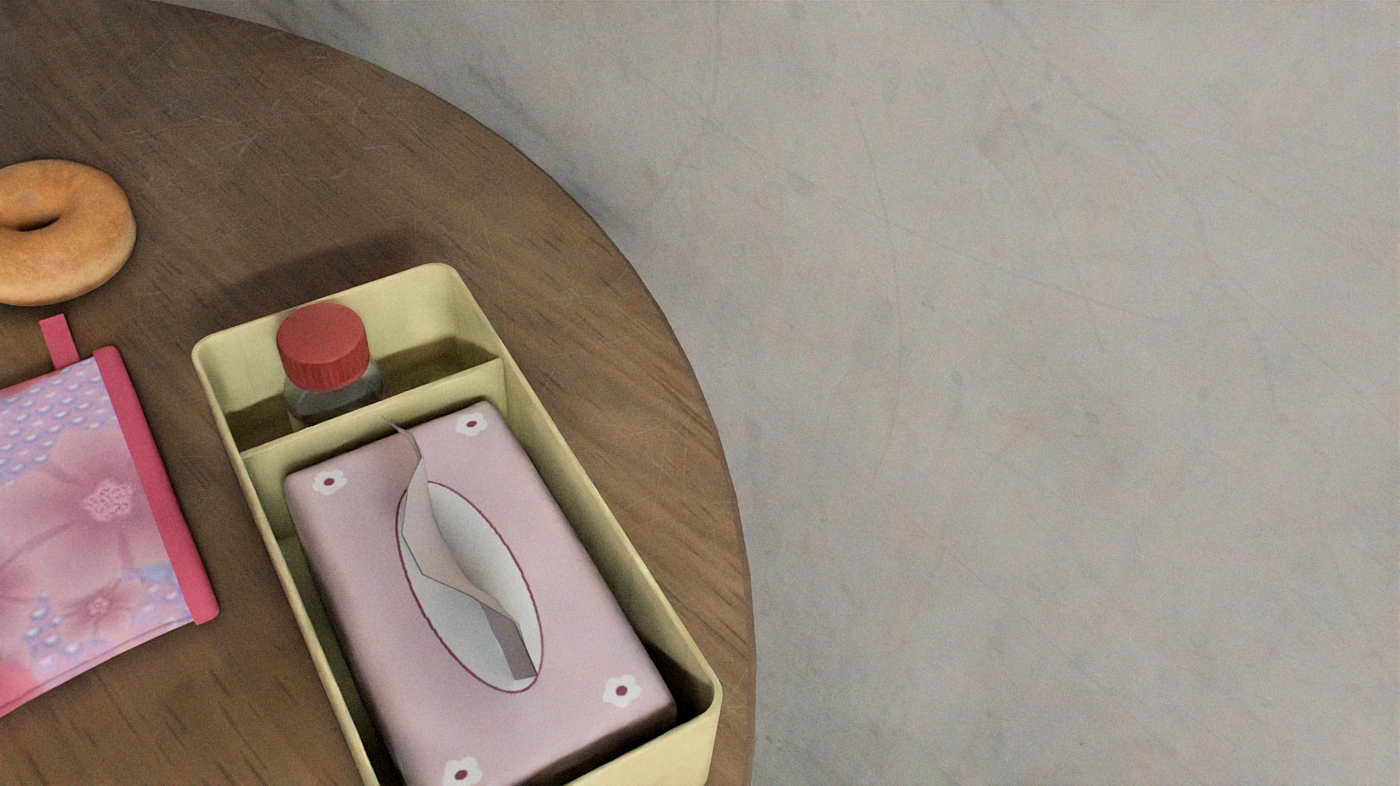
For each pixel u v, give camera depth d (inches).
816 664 33.66
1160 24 16.49
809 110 22.47
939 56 19.58
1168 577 21.77
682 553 22.28
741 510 32.32
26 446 21.93
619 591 20.07
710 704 17.77
